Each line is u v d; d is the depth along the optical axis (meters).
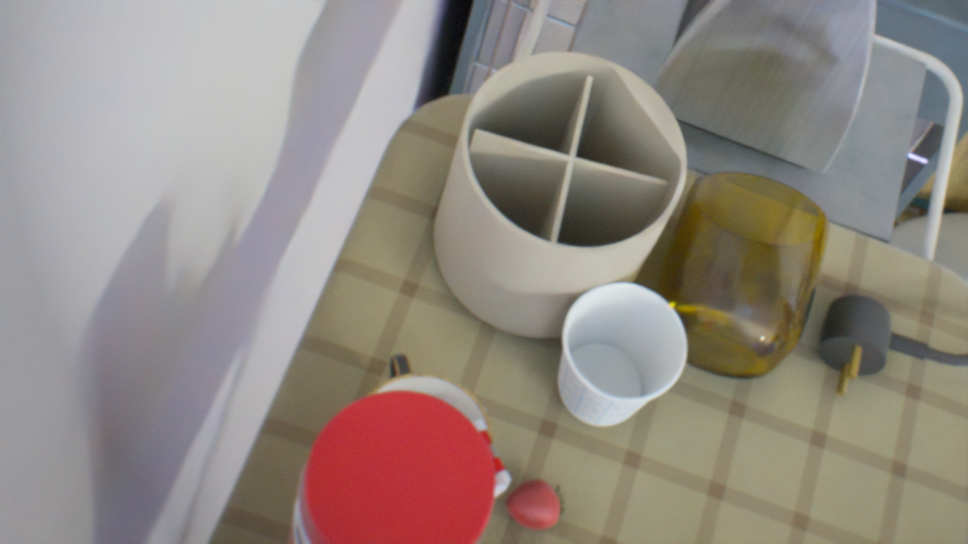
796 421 0.833
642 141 0.804
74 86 0.452
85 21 0.440
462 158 0.752
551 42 1.427
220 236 0.770
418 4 1.250
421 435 0.551
